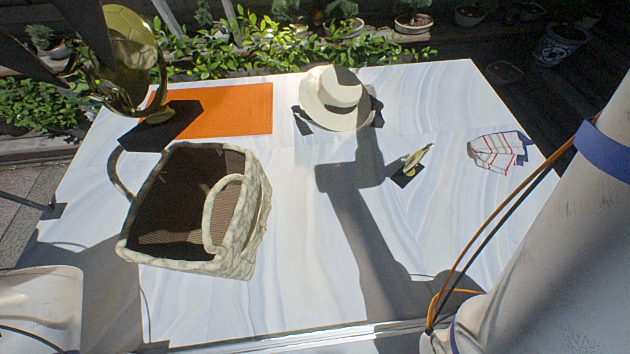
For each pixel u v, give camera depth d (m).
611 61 1.372
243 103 1.072
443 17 1.736
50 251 0.732
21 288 0.413
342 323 0.624
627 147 0.145
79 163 0.908
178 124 0.370
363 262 0.705
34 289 0.422
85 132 1.576
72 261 0.715
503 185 0.837
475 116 1.017
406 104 1.061
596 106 1.385
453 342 0.343
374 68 1.202
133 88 0.327
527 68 1.656
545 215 0.211
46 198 1.610
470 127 0.984
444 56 1.817
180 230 0.701
